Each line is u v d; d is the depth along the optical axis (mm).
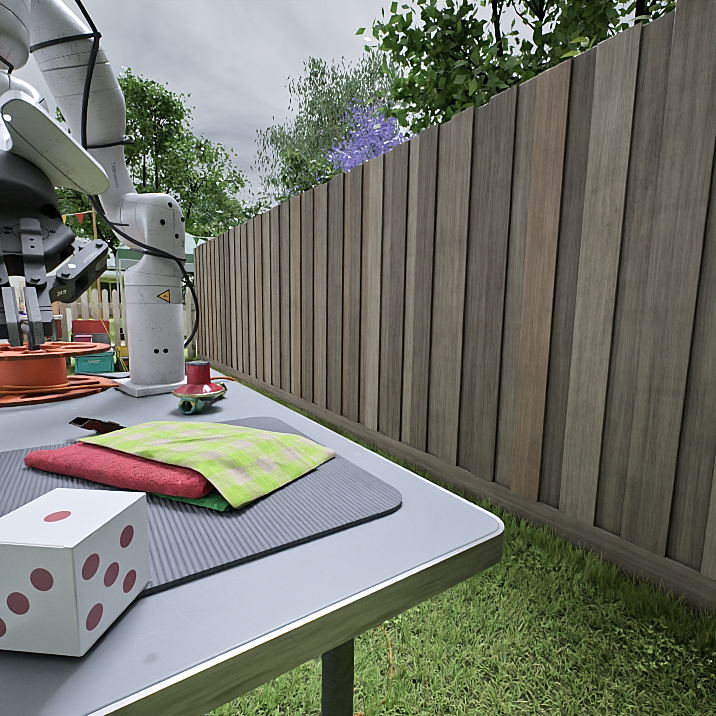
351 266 2559
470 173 1751
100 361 5026
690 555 1184
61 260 331
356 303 2537
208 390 595
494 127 1634
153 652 184
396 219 2170
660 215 1185
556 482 1516
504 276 1635
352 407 2647
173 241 716
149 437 380
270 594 222
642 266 1242
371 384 2453
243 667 187
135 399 668
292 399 3426
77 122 595
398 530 288
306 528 281
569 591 1272
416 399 2121
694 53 1099
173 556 247
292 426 533
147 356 709
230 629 197
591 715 893
